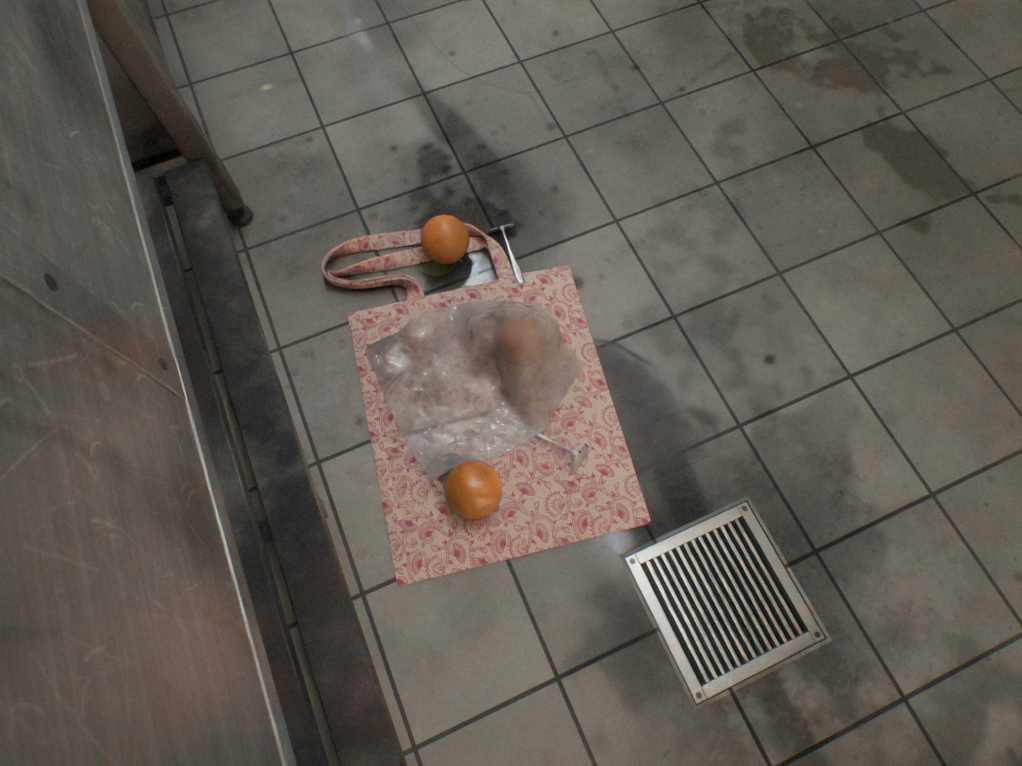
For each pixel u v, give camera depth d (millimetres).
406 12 1224
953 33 1200
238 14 1224
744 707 782
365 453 902
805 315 981
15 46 314
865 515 868
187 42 1197
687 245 1028
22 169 268
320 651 651
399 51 1187
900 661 800
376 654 805
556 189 1070
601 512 862
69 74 378
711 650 807
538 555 849
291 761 291
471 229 1019
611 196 1064
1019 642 808
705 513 869
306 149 1102
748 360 953
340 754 617
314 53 1186
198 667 245
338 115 1130
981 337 966
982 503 873
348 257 1021
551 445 894
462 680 793
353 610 670
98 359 266
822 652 804
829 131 1114
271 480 717
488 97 1145
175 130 830
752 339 966
